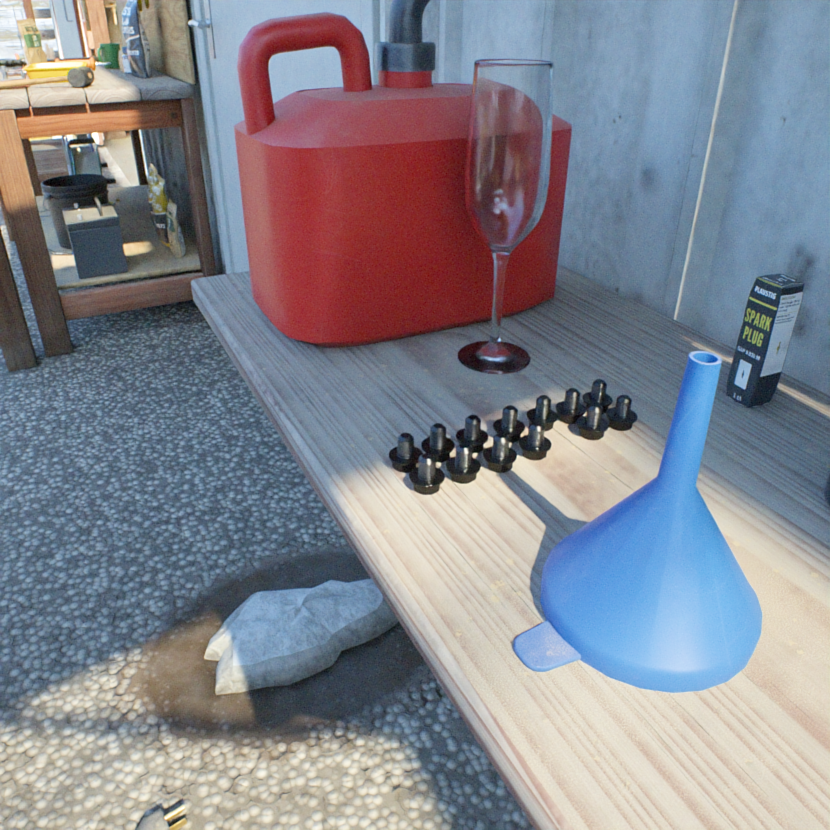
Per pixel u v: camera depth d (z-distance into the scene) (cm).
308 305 54.1
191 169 233.8
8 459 185.4
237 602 141.7
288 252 52.7
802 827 23.7
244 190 57.7
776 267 56.6
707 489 41.0
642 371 54.3
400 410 48.8
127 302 246.5
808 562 35.5
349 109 50.3
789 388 52.1
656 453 44.3
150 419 204.0
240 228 215.6
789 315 46.1
